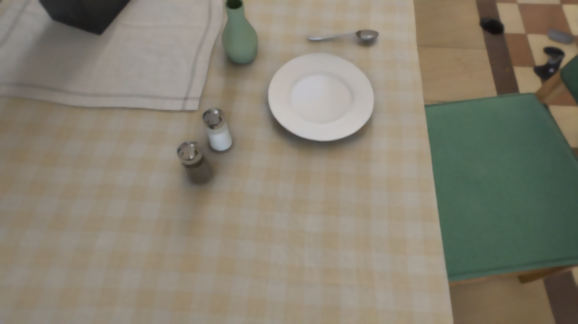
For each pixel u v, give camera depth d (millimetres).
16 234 566
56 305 522
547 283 1292
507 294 1270
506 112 1020
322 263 557
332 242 573
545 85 1028
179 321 516
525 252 847
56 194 596
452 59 1752
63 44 738
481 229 865
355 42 769
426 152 652
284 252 563
